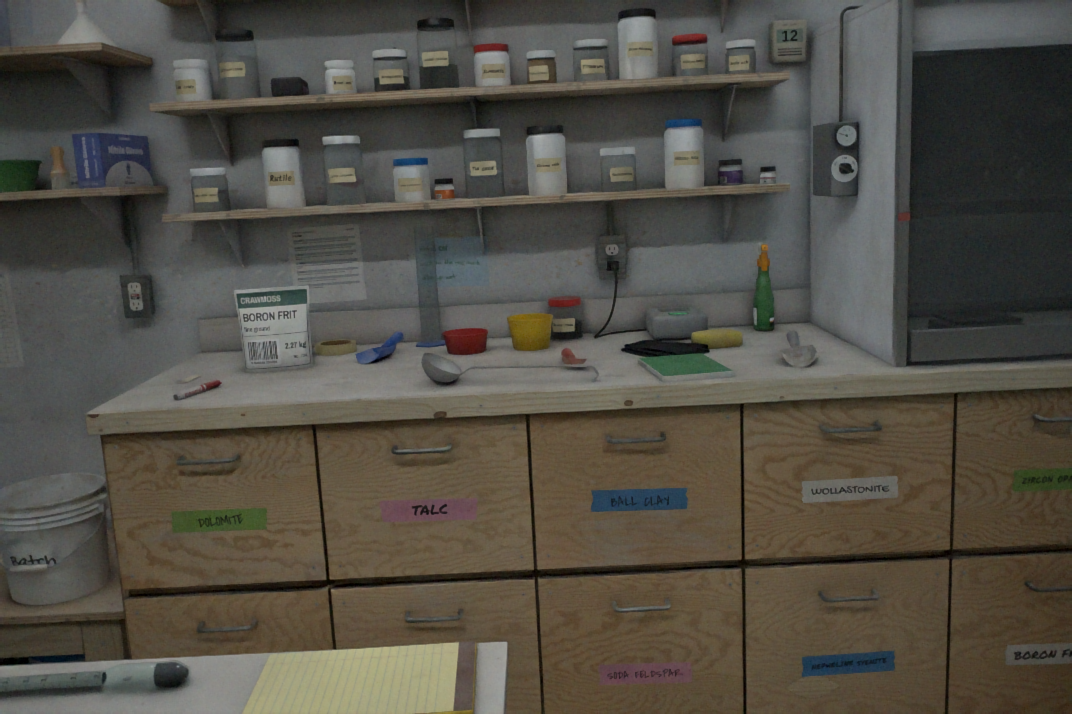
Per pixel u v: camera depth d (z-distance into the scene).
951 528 2.007
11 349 2.596
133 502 1.976
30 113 2.487
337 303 2.580
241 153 2.508
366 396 1.942
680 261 2.565
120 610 2.141
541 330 2.350
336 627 2.028
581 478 1.972
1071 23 1.896
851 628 2.035
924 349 1.950
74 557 2.196
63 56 2.217
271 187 2.366
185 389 2.102
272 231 2.545
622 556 2.003
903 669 2.053
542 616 2.026
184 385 2.146
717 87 2.409
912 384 1.912
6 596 2.248
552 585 2.014
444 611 2.023
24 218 2.535
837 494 1.981
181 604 2.016
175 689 0.910
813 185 2.265
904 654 2.046
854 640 2.040
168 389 2.111
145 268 2.560
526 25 2.455
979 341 1.948
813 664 2.049
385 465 1.965
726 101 2.428
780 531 1.995
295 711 0.846
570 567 2.007
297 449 1.958
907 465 1.971
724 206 2.519
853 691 2.061
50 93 2.478
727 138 2.509
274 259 2.558
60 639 2.170
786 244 2.559
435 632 2.031
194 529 1.987
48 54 2.191
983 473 1.975
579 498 1.980
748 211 2.543
